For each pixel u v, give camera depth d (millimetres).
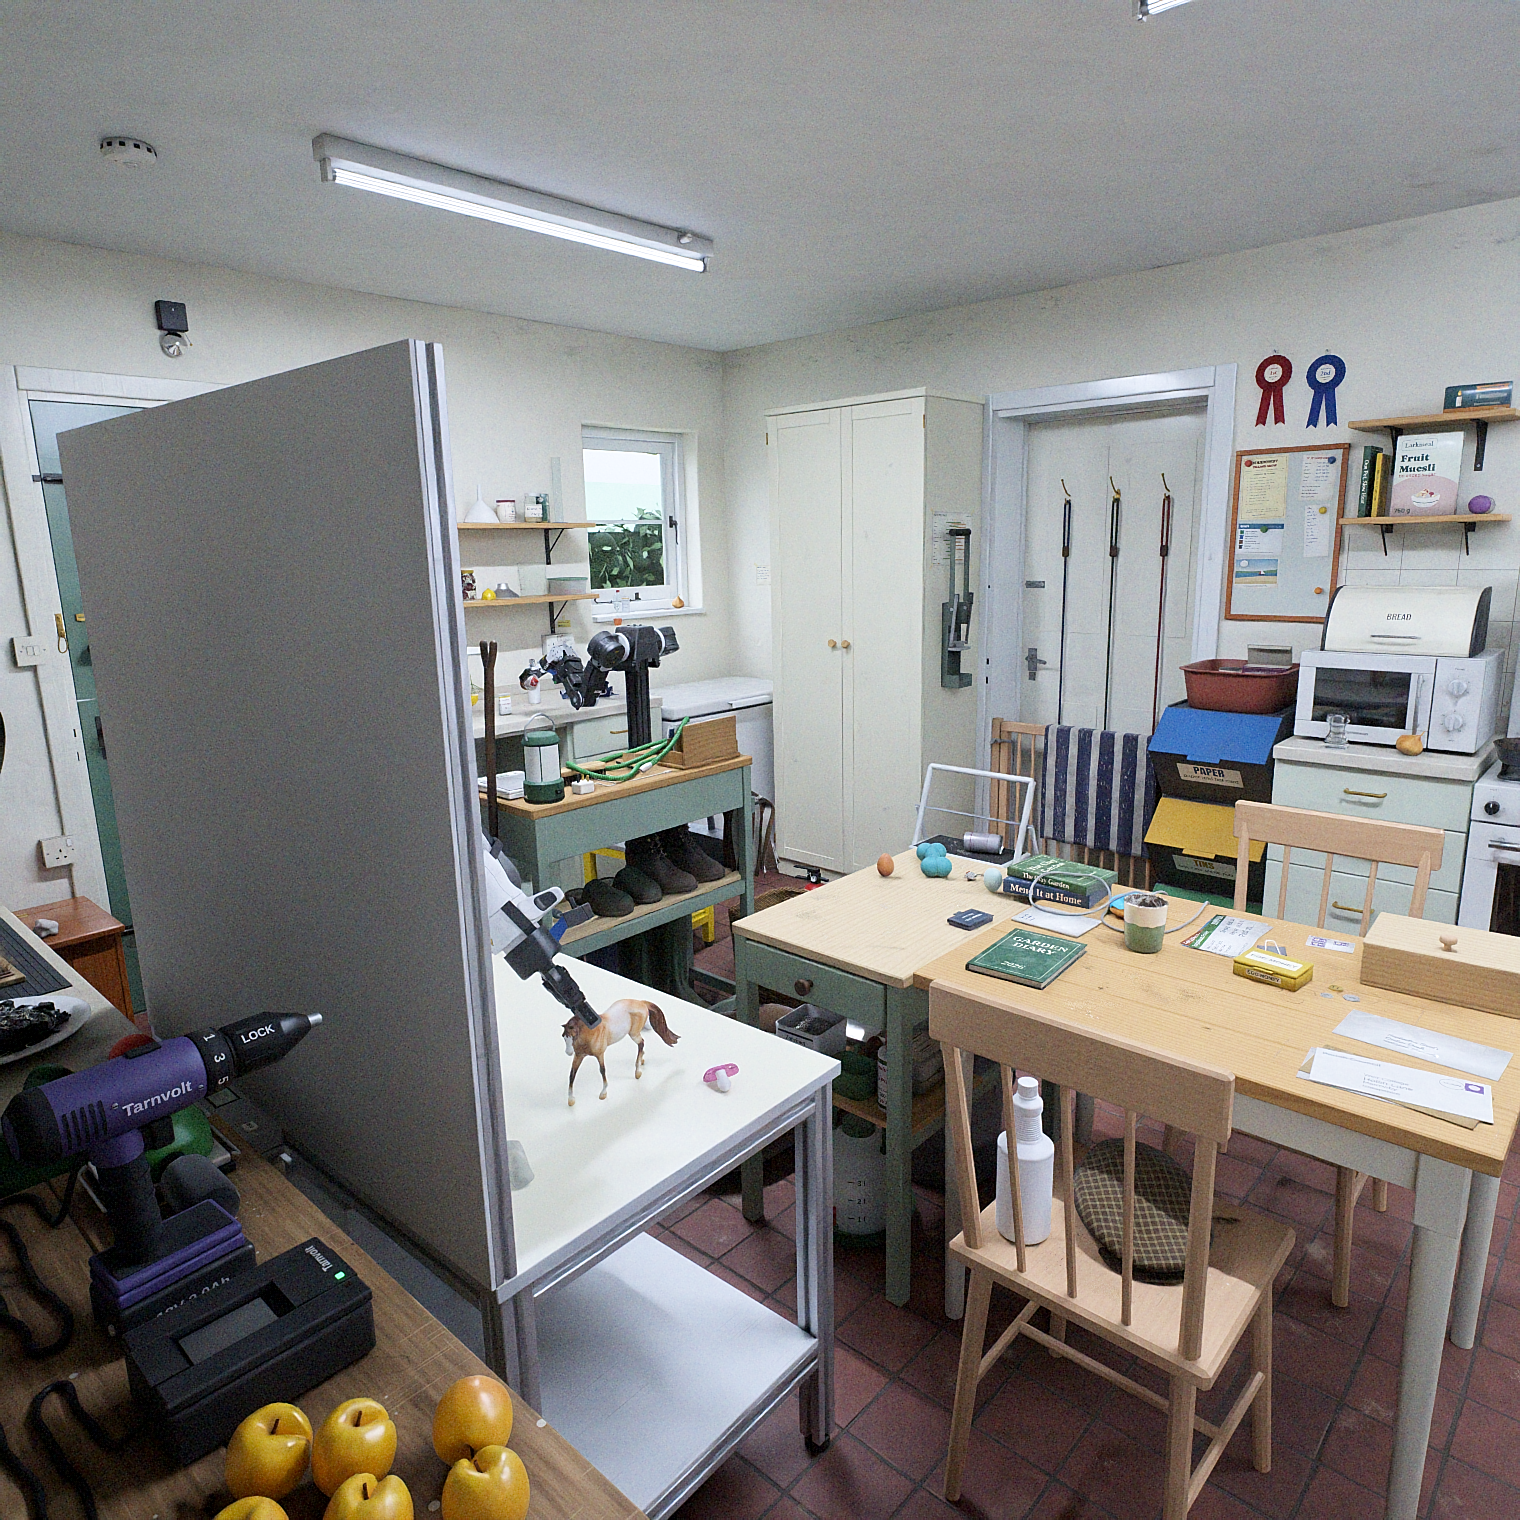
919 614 3994
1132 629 4124
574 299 3897
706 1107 1495
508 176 2585
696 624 5157
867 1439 1764
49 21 1787
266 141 2331
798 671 4475
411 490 966
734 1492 1671
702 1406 1556
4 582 3036
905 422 3900
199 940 1556
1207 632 3684
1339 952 1934
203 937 1542
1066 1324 2011
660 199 2783
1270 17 1866
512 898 1478
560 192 2710
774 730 4622
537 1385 1217
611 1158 1376
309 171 2521
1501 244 2962
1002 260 3476
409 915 1110
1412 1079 1476
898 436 3931
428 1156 1179
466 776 1034
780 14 1817
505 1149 1125
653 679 4989
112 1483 705
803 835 4619
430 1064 1137
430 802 1041
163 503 1359
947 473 3994
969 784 4416
